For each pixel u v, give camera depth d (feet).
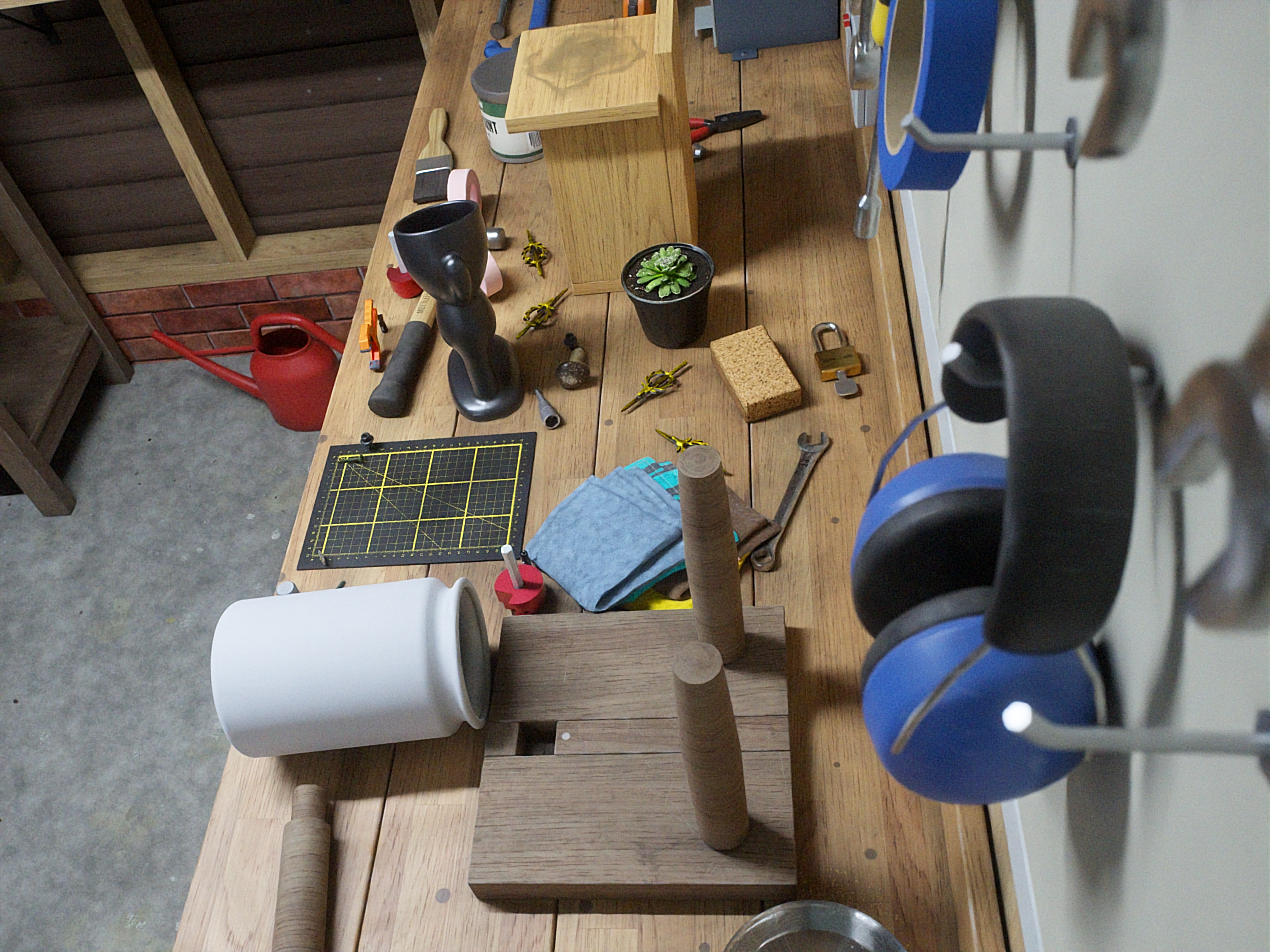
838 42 5.375
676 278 4.109
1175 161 1.005
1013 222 1.682
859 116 3.989
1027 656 1.223
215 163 8.314
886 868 2.938
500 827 3.073
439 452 4.145
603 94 3.914
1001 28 1.701
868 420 3.891
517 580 3.558
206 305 9.119
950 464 1.400
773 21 5.346
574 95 3.943
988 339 1.255
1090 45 0.787
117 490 8.757
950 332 2.330
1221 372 0.565
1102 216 1.232
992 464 1.390
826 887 2.935
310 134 8.225
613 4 5.976
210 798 6.917
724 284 4.454
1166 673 1.093
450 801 3.275
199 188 8.258
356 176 8.469
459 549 3.843
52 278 8.702
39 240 8.455
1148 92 0.709
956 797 1.356
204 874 3.267
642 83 3.914
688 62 5.497
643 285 4.144
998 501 1.342
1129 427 1.028
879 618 1.498
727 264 4.525
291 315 8.157
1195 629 1.010
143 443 9.042
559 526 3.713
